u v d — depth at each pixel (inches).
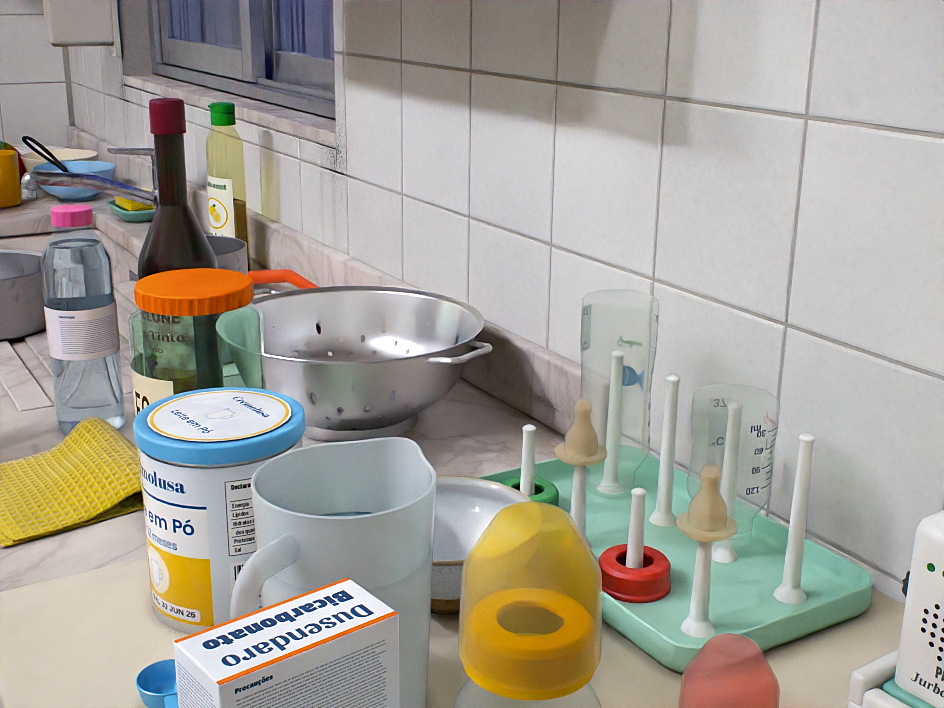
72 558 33.14
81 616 28.68
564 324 42.60
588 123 39.53
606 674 26.55
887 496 30.76
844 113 30.08
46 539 34.23
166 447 26.45
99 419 40.36
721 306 35.22
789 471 33.75
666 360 37.84
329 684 18.68
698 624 27.86
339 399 39.12
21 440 41.46
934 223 28.23
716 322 35.49
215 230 64.34
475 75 45.32
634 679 26.38
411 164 50.98
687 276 36.33
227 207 63.33
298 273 62.23
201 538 27.06
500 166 44.74
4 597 29.50
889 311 29.79
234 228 63.66
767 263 33.26
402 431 42.49
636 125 37.36
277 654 18.07
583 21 38.93
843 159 30.34
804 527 28.98
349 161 56.43
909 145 28.51
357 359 46.77
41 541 34.11
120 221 78.48
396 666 19.55
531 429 33.34
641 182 37.58
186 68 85.83
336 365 38.30
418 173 50.54
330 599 19.68
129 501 36.59
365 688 19.21
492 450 41.11
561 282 42.36
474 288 47.86
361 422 40.40
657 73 36.11
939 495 29.31
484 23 44.20
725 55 33.46
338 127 56.93
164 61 89.06
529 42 41.82
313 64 69.06
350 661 18.85
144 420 27.85
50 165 87.01
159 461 26.85
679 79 35.29
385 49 51.46
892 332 29.81
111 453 37.83
